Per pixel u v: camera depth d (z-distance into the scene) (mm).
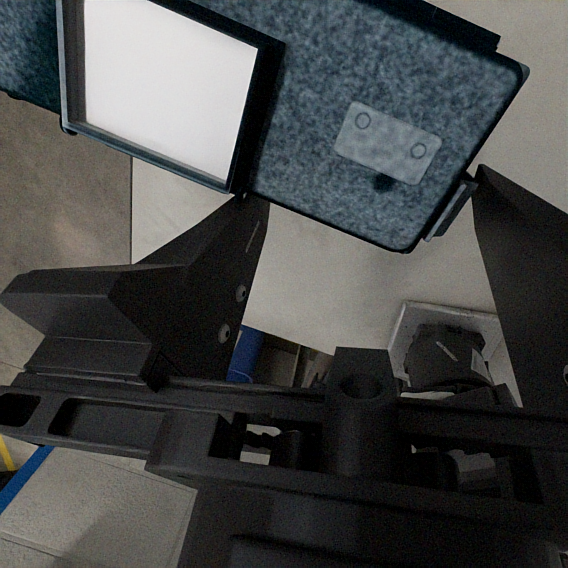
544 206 84
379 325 304
